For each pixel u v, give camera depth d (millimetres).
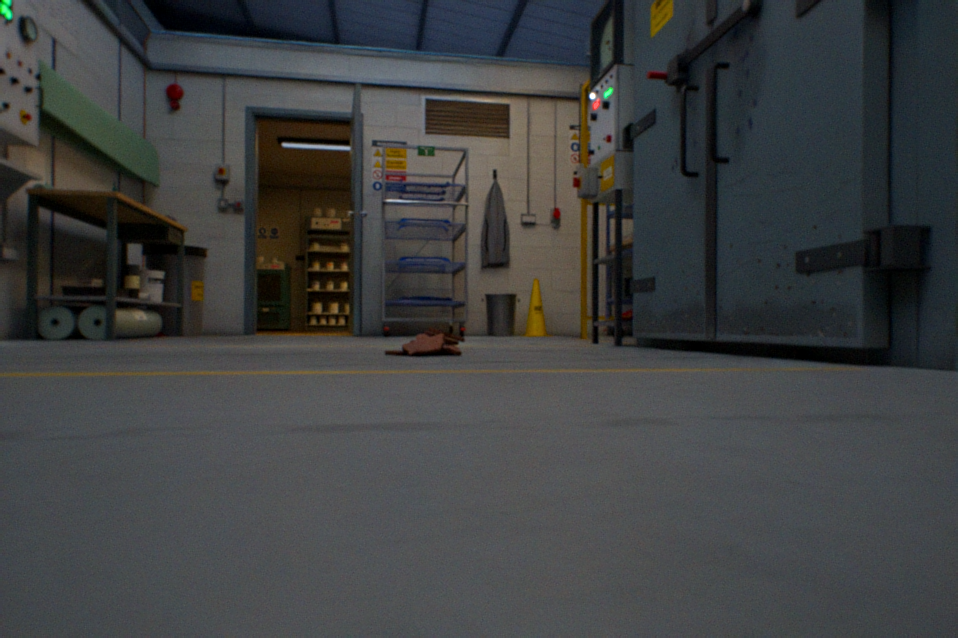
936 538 278
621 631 191
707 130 2208
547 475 389
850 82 1553
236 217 5757
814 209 1675
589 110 6321
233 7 9624
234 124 5763
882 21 1527
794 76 1761
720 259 2132
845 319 1562
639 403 758
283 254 10249
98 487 357
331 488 356
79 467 407
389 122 5993
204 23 9970
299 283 10285
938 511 319
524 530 284
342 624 194
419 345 1901
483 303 6124
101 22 4715
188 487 357
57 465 412
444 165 6075
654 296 2639
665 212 2543
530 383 1017
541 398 806
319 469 403
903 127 1501
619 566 242
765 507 323
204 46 5728
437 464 418
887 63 1528
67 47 4199
